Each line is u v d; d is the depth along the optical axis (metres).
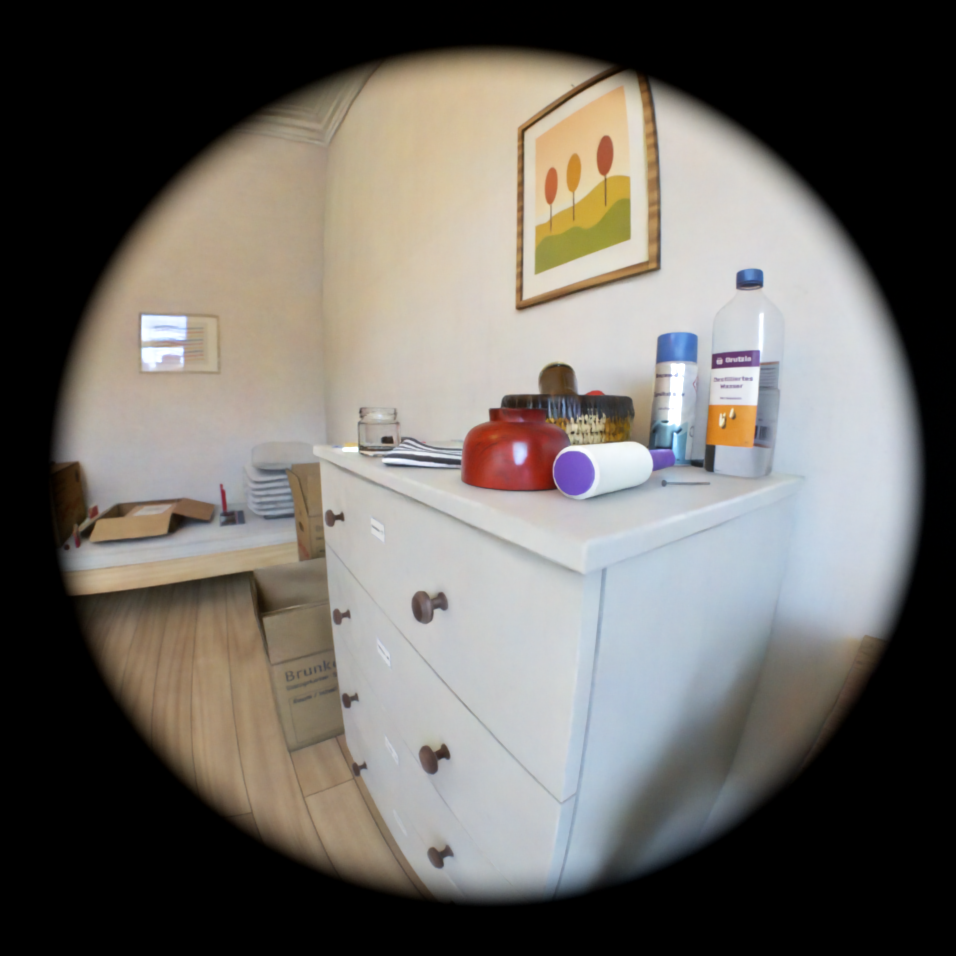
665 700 0.337
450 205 1.201
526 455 0.353
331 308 2.514
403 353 1.587
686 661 0.349
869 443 0.431
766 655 0.555
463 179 1.128
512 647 0.302
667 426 0.552
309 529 1.344
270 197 2.377
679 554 0.301
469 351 1.180
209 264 2.249
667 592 0.299
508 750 0.324
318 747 1.067
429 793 0.496
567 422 0.540
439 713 0.434
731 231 0.543
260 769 0.956
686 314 0.625
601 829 0.318
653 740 0.340
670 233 0.627
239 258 2.348
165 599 1.888
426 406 1.452
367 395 2.007
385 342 1.743
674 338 0.532
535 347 0.939
